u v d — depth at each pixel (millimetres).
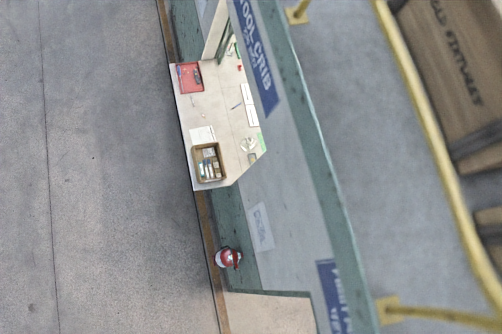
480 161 1485
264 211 2694
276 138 2343
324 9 1903
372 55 1816
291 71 1787
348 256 1491
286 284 2458
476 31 1437
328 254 1887
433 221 1532
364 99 1728
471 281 1445
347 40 1841
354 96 1732
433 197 1570
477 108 1476
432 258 1475
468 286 1437
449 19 1563
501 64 1350
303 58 1794
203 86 3789
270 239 2646
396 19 1901
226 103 3759
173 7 5033
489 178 1608
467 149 1527
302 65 1780
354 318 1472
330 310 1899
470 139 1508
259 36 2394
